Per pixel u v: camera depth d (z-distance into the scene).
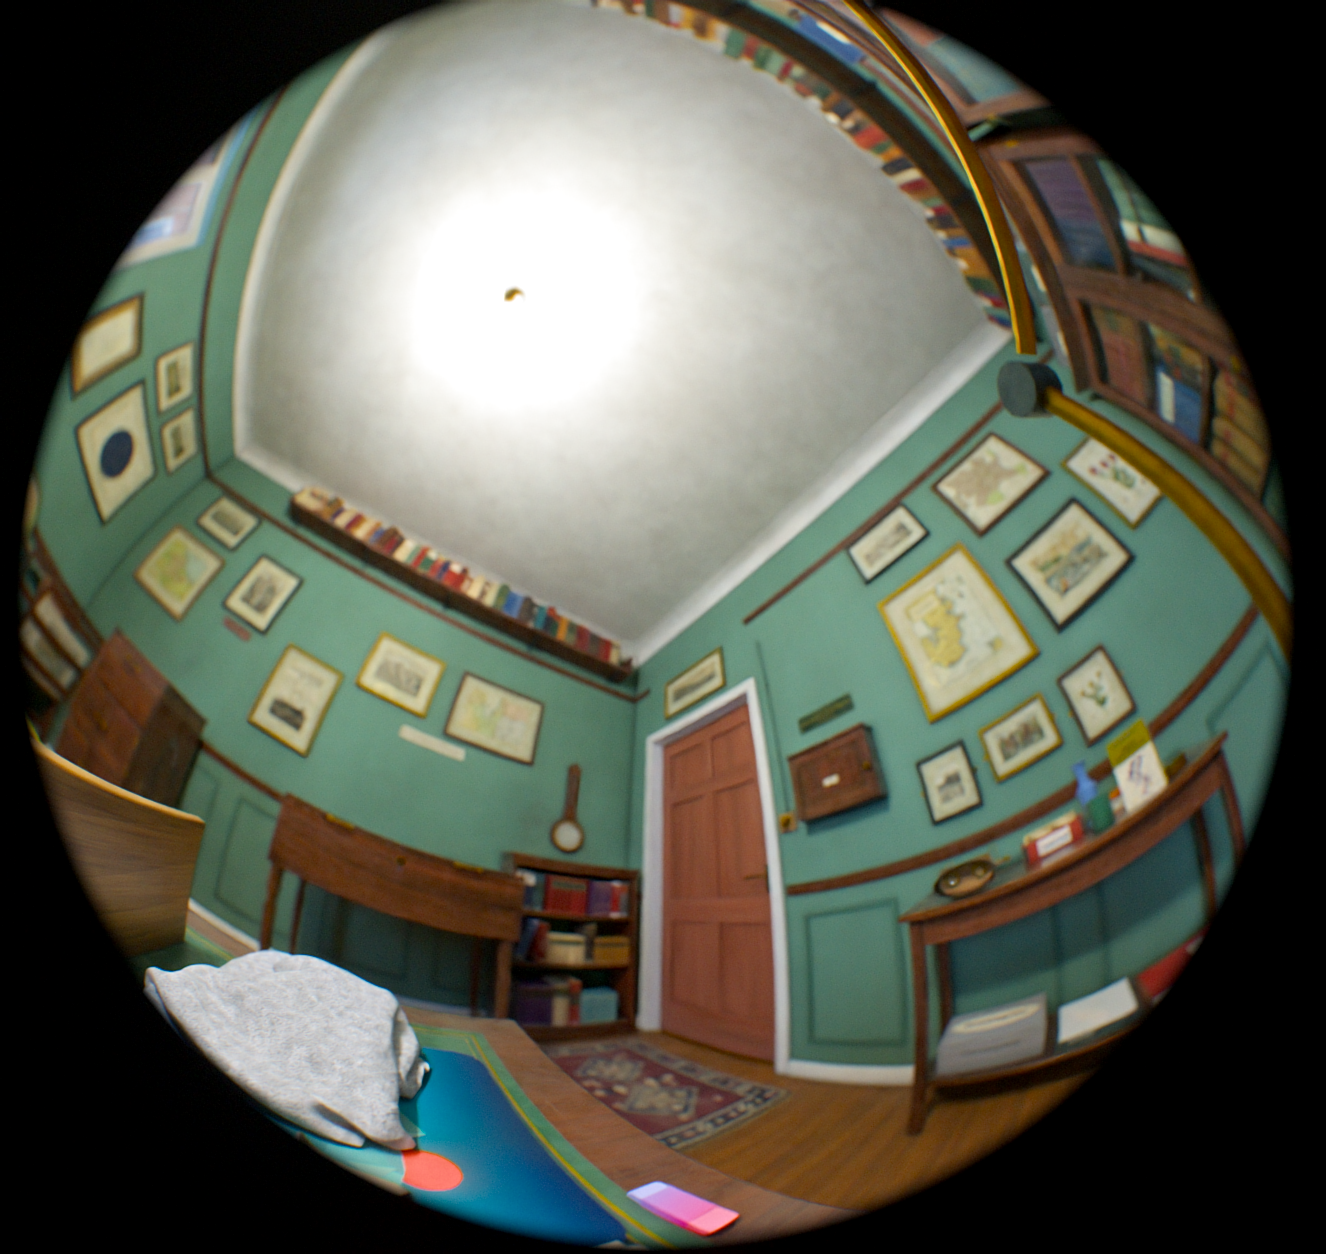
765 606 2.155
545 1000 1.011
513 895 1.027
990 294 0.804
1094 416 0.059
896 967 0.611
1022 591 0.874
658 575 2.634
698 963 1.287
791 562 2.136
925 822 0.872
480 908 0.918
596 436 1.888
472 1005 0.837
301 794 1.072
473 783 1.798
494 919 0.918
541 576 2.649
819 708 1.518
